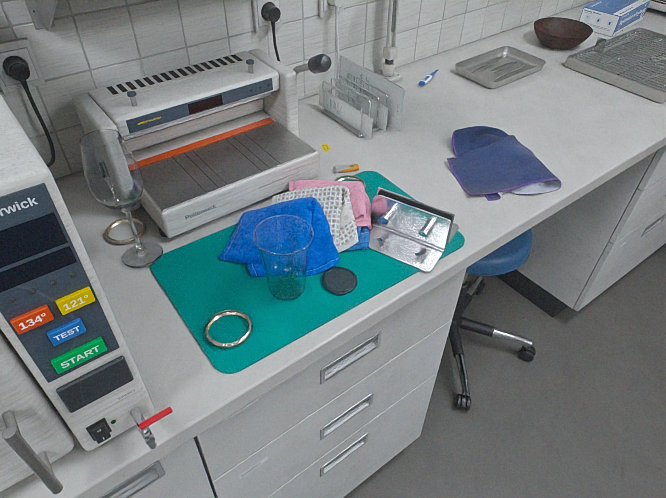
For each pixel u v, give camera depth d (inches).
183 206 35.46
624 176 60.04
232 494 37.22
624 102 53.74
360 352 37.57
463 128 47.09
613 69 57.52
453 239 37.35
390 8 51.59
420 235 35.26
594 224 65.77
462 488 59.34
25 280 17.52
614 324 77.48
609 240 65.15
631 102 53.76
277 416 34.73
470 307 79.39
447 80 57.02
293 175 40.33
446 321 44.25
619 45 62.38
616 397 68.43
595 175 43.92
